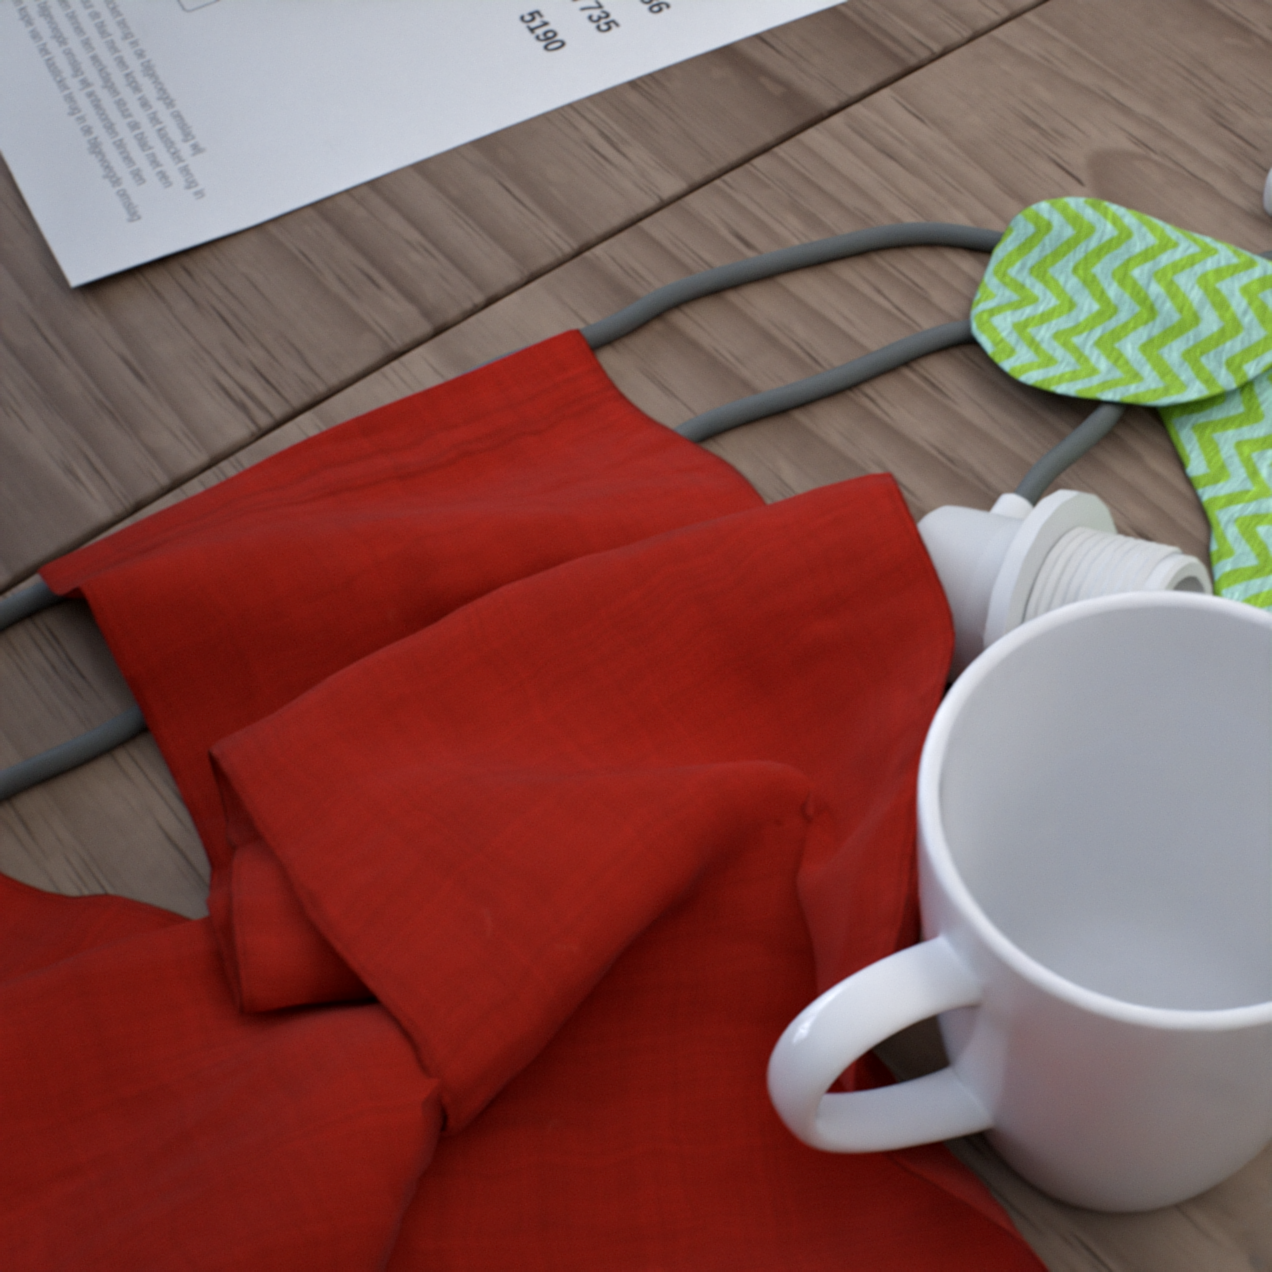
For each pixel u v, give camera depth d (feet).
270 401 1.802
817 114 2.067
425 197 1.959
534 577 1.608
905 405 1.859
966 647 1.601
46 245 1.888
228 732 1.583
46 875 1.521
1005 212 2.007
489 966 1.388
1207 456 1.841
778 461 1.811
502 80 2.058
